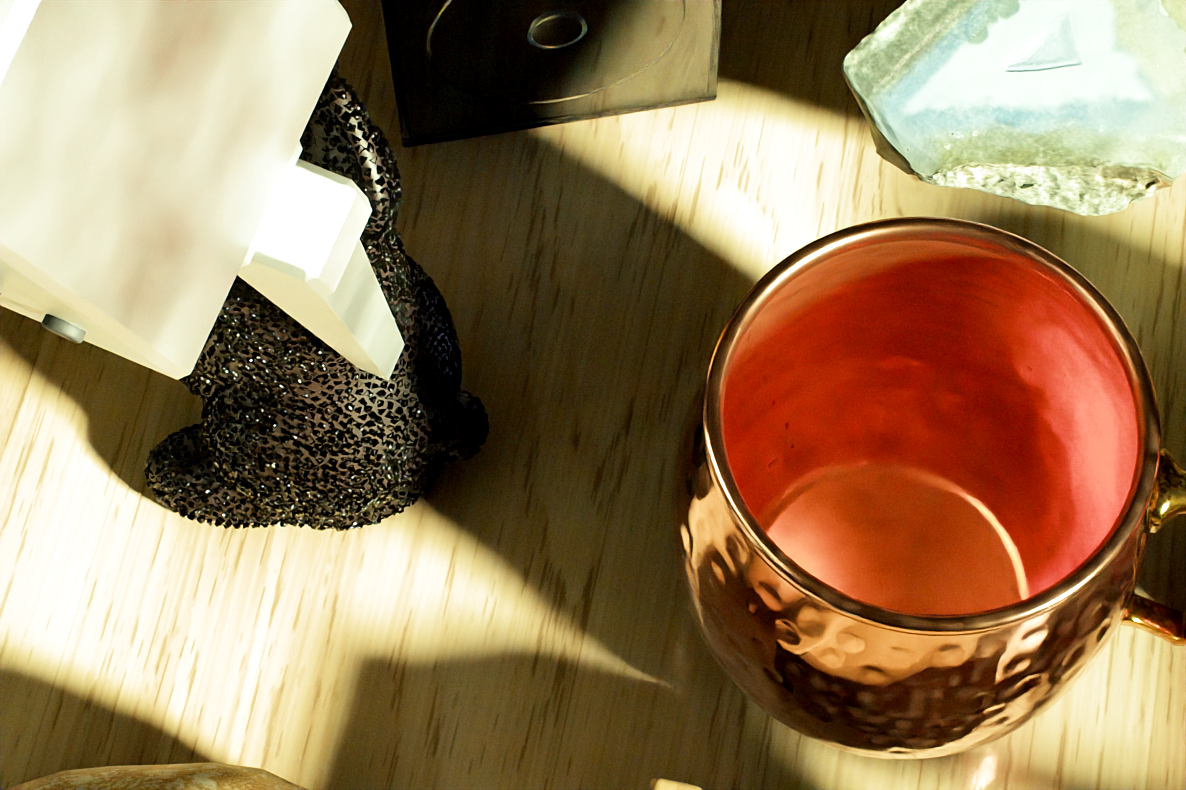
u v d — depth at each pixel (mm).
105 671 549
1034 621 463
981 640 462
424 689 548
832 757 542
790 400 552
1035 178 557
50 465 570
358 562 560
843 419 562
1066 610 466
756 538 460
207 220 353
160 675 549
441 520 564
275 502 536
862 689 476
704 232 595
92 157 315
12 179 299
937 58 564
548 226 596
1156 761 542
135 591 557
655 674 549
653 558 561
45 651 551
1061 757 542
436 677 549
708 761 541
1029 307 516
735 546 473
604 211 598
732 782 539
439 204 598
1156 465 467
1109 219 597
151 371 580
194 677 549
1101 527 534
